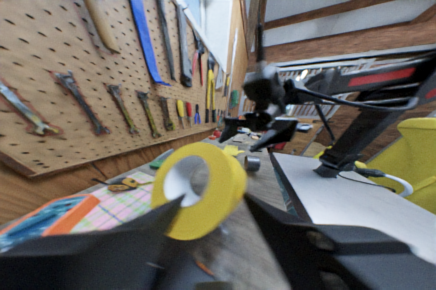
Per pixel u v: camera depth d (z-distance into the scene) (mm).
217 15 731
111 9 220
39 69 168
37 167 191
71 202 194
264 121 175
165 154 468
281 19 2073
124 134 308
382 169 1048
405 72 172
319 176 365
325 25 2093
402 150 953
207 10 737
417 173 821
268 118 166
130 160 366
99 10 185
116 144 300
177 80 434
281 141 156
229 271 139
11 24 151
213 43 825
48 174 202
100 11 186
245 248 164
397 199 273
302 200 253
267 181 340
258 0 1296
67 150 218
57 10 169
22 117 167
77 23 188
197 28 479
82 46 200
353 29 2097
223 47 815
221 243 169
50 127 188
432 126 815
